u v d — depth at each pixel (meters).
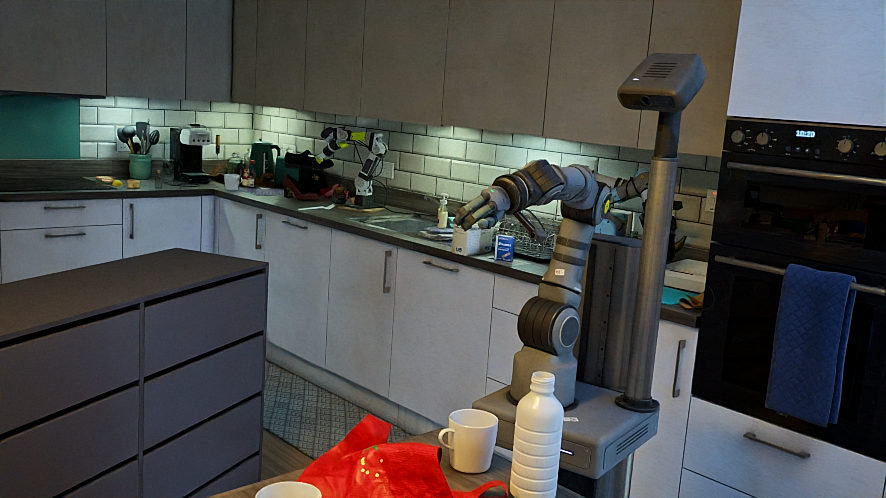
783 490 2.556
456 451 1.463
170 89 4.901
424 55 3.885
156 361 2.400
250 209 4.688
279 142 5.516
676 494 2.827
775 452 2.566
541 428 1.344
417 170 4.554
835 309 2.325
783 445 2.546
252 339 2.838
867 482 2.378
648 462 2.898
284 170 5.139
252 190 4.974
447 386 3.613
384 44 4.085
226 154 5.634
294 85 4.666
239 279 2.740
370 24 4.151
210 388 2.651
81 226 4.490
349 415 4.074
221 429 2.735
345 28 4.298
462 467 1.465
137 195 4.636
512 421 1.673
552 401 1.358
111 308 2.210
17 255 4.298
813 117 2.412
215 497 1.324
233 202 4.818
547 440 1.349
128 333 2.280
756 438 2.578
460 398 3.559
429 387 3.698
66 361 2.093
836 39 2.353
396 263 3.804
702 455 2.746
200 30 4.962
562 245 1.710
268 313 4.628
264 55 4.865
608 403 1.769
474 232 3.456
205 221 4.963
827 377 2.358
